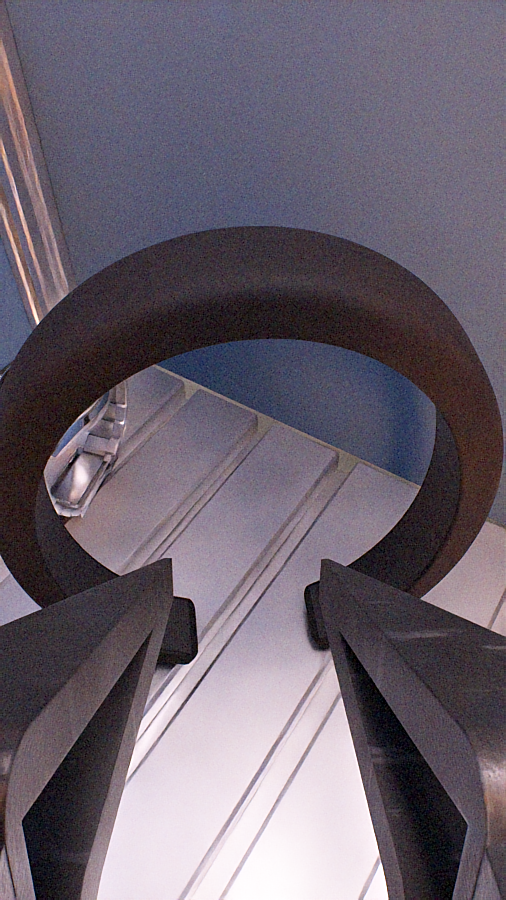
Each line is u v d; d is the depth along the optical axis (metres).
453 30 0.168
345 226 0.223
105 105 0.247
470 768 0.069
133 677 0.119
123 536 0.276
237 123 0.221
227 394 0.322
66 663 0.087
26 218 0.288
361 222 0.219
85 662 0.088
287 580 0.261
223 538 0.274
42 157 0.282
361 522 0.277
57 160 0.281
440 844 0.097
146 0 0.210
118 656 0.104
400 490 0.287
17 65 0.255
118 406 0.297
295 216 0.232
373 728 0.111
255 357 0.293
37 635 0.095
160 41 0.217
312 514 0.295
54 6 0.231
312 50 0.191
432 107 0.183
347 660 0.122
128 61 0.229
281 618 0.251
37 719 0.073
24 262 0.314
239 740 0.224
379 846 0.105
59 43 0.240
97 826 0.099
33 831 0.098
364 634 0.109
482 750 0.068
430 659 0.089
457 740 0.072
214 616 0.253
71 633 0.097
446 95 0.179
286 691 0.234
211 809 0.211
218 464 0.302
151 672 0.129
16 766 0.068
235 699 0.232
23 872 0.072
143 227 0.278
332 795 0.212
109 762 0.107
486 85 0.172
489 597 0.255
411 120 0.188
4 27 0.244
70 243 0.313
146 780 0.216
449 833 0.098
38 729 0.073
